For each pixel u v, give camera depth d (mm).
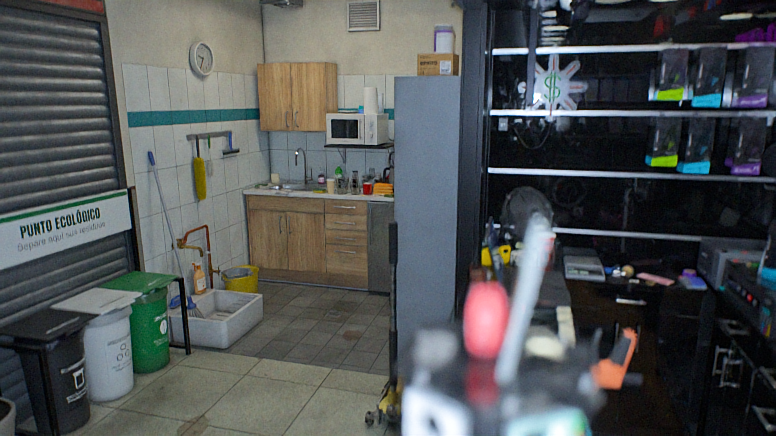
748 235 2334
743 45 2190
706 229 2374
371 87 4278
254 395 2947
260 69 4563
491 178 2582
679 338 2308
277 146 4992
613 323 2371
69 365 2551
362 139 4330
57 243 2786
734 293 2028
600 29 2310
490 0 2159
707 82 2148
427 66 2774
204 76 3973
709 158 2209
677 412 2383
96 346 2791
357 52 4591
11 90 2544
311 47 4692
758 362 1782
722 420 2063
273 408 2822
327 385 3050
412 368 560
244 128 4567
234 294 3985
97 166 3065
